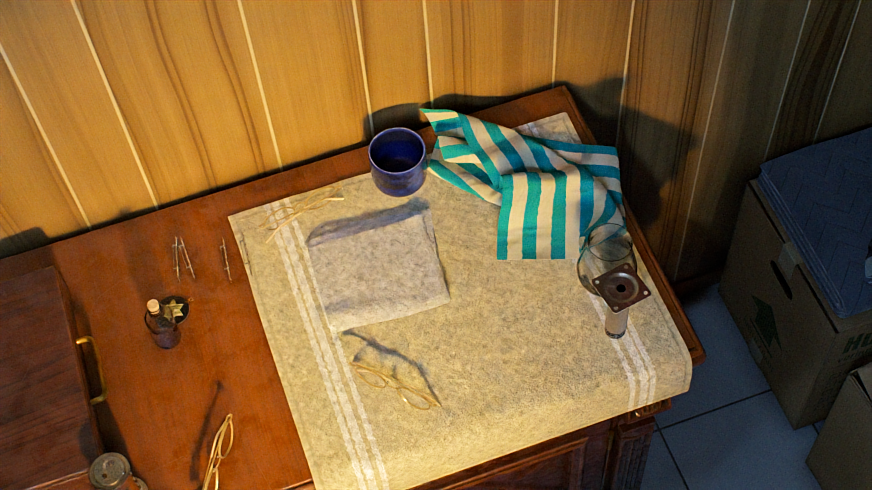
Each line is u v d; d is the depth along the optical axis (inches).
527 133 81.10
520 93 83.44
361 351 73.54
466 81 80.54
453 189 79.11
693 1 81.86
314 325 74.55
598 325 73.79
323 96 77.03
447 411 71.37
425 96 80.34
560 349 73.09
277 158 80.28
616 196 77.94
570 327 73.80
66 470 67.79
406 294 74.69
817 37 89.95
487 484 83.76
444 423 70.99
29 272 77.42
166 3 66.84
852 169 97.27
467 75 80.09
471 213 78.14
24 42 65.69
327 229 77.64
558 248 76.54
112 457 66.65
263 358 73.75
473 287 75.44
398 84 78.51
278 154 80.00
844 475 99.67
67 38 66.46
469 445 71.24
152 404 72.52
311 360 73.37
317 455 70.32
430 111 80.57
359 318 73.99
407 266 75.68
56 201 76.43
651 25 82.38
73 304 76.13
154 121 73.74
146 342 74.60
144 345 74.50
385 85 78.17
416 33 75.33
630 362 72.47
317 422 71.35
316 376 72.83
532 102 82.58
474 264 76.25
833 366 98.62
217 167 78.99
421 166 76.94
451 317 74.45
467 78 80.33
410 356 73.25
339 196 79.18
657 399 74.77
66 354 71.40
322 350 73.68
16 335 72.15
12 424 69.30
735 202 105.23
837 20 89.10
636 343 73.09
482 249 76.77
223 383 73.02
